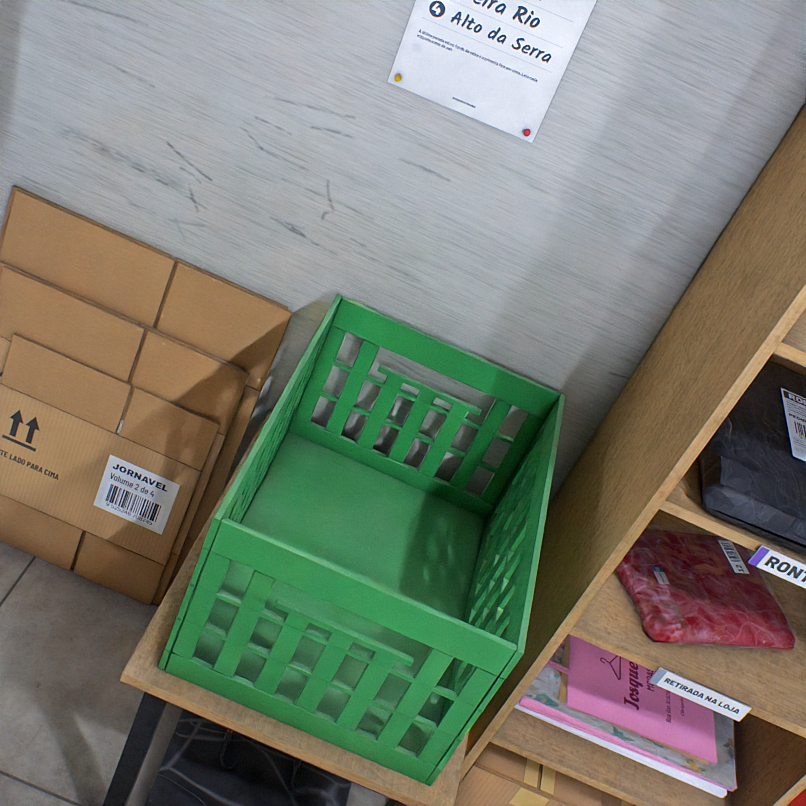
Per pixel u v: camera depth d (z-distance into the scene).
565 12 1.355
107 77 1.540
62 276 1.710
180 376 1.736
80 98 1.567
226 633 1.286
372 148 1.512
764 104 1.365
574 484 1.657
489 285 1.589
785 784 1.485
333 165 1.539
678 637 1.432
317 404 1.778
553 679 1.603
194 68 1.504
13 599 1.843
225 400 1.742
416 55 1.425
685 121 1.398
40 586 1.881
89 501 1.856
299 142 1.531
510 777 1.612
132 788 1.538
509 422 1.715
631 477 1.369
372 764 1.349
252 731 1.330
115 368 1.749
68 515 1.875
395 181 1.531
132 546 1.881
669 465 1.239
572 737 1.592
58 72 1.552
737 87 1.361
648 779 1.584
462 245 1.563
